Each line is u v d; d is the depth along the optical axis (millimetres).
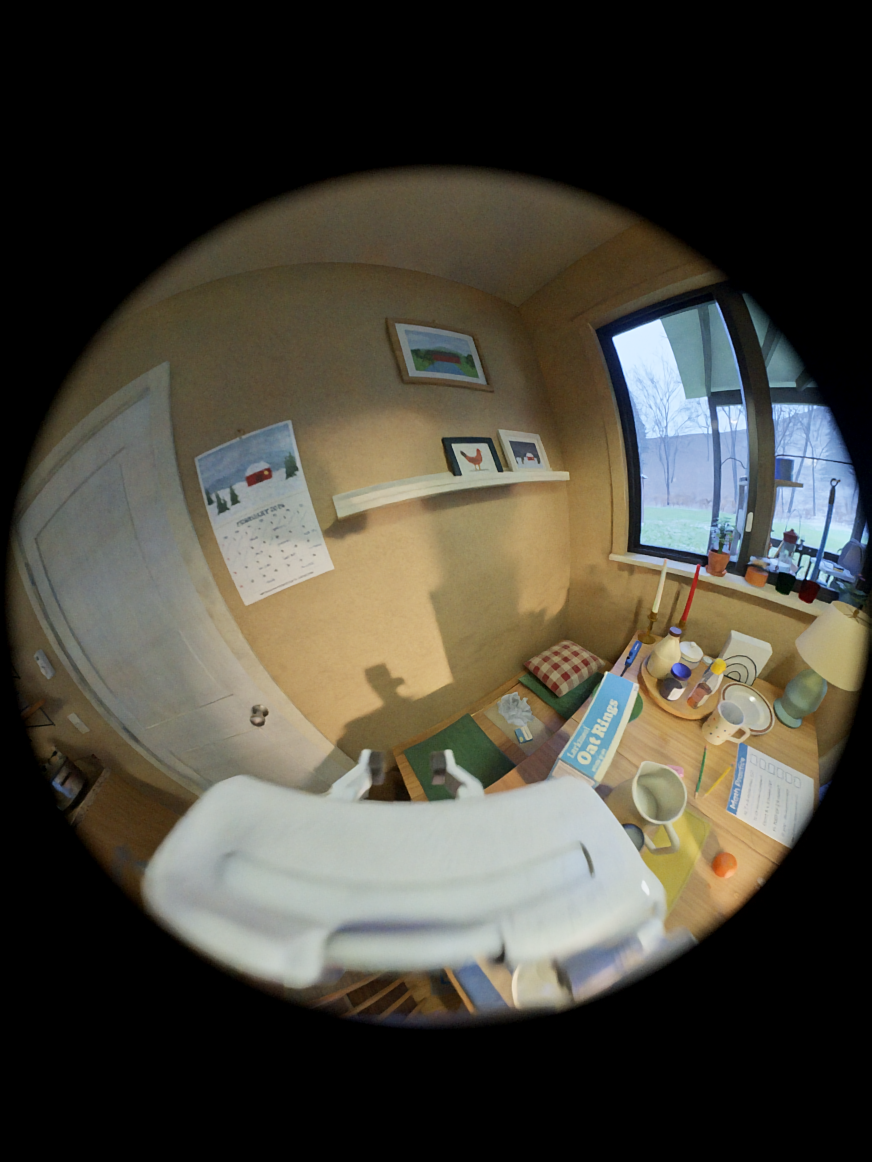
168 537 265
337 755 666
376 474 487
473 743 711
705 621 423
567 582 1037
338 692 613
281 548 428
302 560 462
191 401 180
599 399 469
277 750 558
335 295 204
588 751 191
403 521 560
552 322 376
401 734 800
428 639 714
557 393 602
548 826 51
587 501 769
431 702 817
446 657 776
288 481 388
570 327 345
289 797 55
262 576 421
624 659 572
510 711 814
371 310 273
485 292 338
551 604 1012
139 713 243
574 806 58
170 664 320
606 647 931
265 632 462
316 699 582
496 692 968
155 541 244
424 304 312
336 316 248
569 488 822
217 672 407
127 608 217
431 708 828
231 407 249
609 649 915
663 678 403
